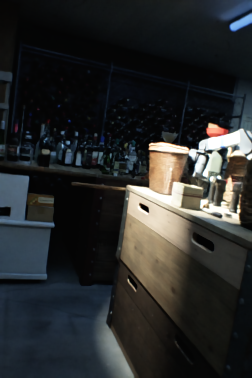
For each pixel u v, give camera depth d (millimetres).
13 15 3263
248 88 4768
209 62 4206
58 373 1571
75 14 3318
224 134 1980
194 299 1186
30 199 2392
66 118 3836
